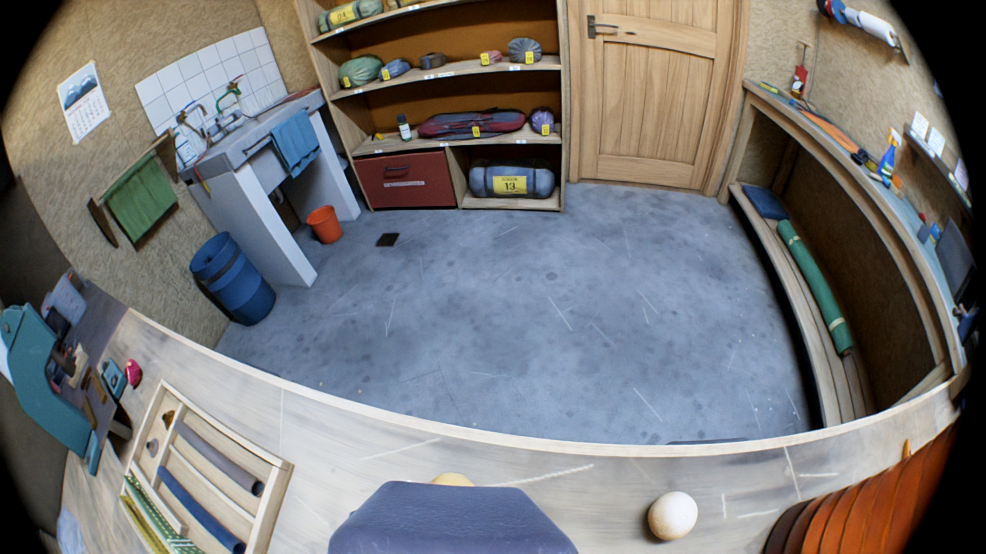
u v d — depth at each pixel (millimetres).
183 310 1212
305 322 1456
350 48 1426
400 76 1355
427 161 1621
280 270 1554
